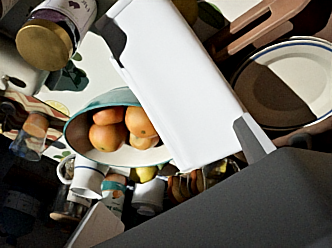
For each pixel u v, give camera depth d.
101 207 0.125
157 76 0.300
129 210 1.834
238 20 0.308
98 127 0.476
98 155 0.552
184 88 0.295
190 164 0.347
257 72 0.357
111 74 0.432
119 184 0.769
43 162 1.474
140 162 0.545
